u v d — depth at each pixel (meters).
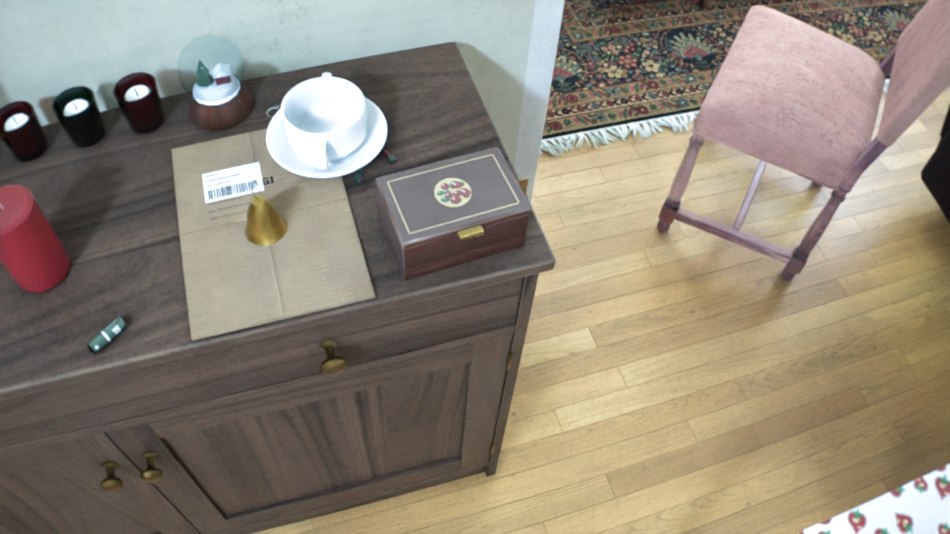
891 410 1.649
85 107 0.946
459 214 0.836
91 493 1.097
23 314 0.826
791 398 1.663
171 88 1.069
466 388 1.173
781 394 1.668
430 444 1.322
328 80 0.959
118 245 0.886
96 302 0.839
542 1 1.148
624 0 2.467
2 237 0.751
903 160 2.117
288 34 1.059
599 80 2.228
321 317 0.844
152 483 1.114
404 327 0.948
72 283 0.853
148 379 0.869
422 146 0.991
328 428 1.144
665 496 1.528
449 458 1.410
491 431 1.336
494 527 1.484
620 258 1.867
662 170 2.040
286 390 0.991
